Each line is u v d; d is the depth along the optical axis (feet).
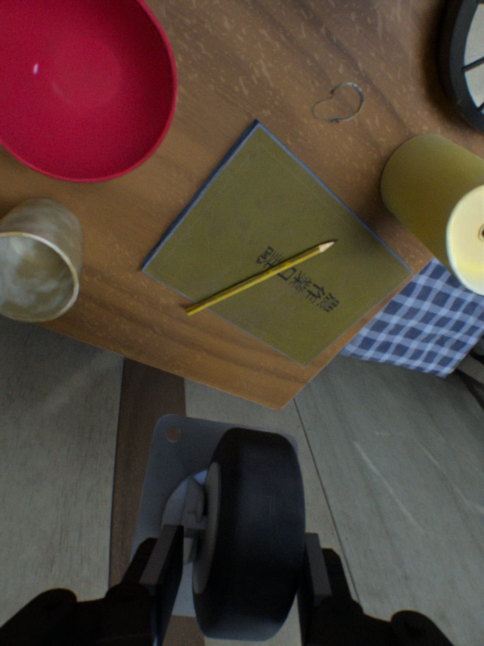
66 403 1.228
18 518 0.911
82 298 1.219
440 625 1.496
